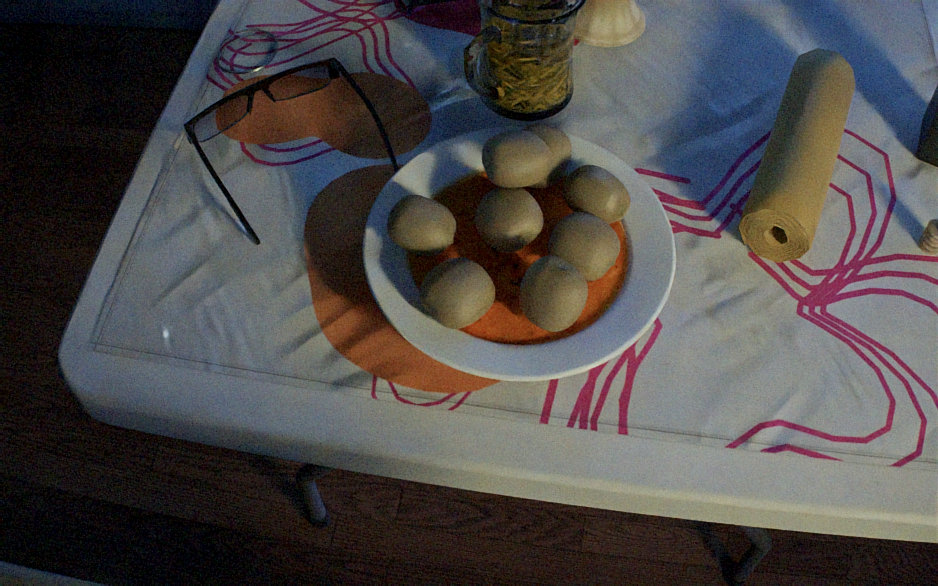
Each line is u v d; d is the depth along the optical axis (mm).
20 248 1696
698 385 698
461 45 895
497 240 710
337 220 783
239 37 908
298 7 931
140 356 714
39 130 1863
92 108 1892
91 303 742
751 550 1240
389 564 1377
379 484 1447
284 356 714
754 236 749
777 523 667
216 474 1454
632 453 670
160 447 1478
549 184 749
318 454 692
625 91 861
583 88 863
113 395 696
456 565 1376
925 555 1359
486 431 681
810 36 909
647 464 666
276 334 724
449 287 673
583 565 1374
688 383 699
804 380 699
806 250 731
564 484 664
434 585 1360
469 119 842
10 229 1722
